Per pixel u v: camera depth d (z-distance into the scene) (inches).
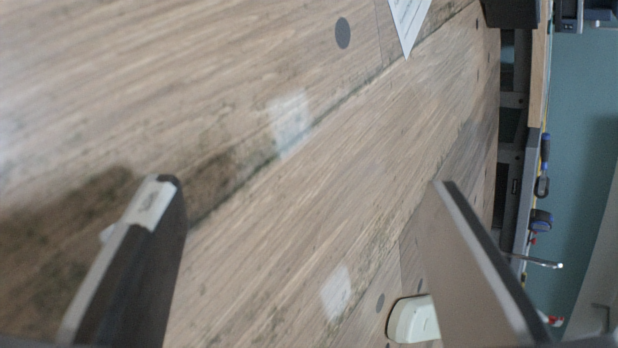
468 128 19.61
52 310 3.72
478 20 19.03
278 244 7.11
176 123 4.86
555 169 61.26
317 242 8.28
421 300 14.45
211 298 5.83
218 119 5.46
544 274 72.87
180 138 4.95
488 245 3.22
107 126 4.06
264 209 6.63
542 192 38.02
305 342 8.51
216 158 5.54
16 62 3.11
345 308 10.01
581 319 72.76
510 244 41.90
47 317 3.67
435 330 15.96
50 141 3.53
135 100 4.31
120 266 2.74
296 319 8.03
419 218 4.50
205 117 5.25
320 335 9.07
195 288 5.53
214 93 5.32
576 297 70.97
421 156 13.41
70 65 3.58
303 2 6.65
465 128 18.98
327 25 7.39
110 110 4.06
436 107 14.18
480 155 23.90
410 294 15.00
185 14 4.67
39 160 3.46
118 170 4.26
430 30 12.57
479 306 2.93
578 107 54.06
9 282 3.30
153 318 3.09
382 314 12.57
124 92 4.17
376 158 10.20
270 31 6.07
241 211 6.15
